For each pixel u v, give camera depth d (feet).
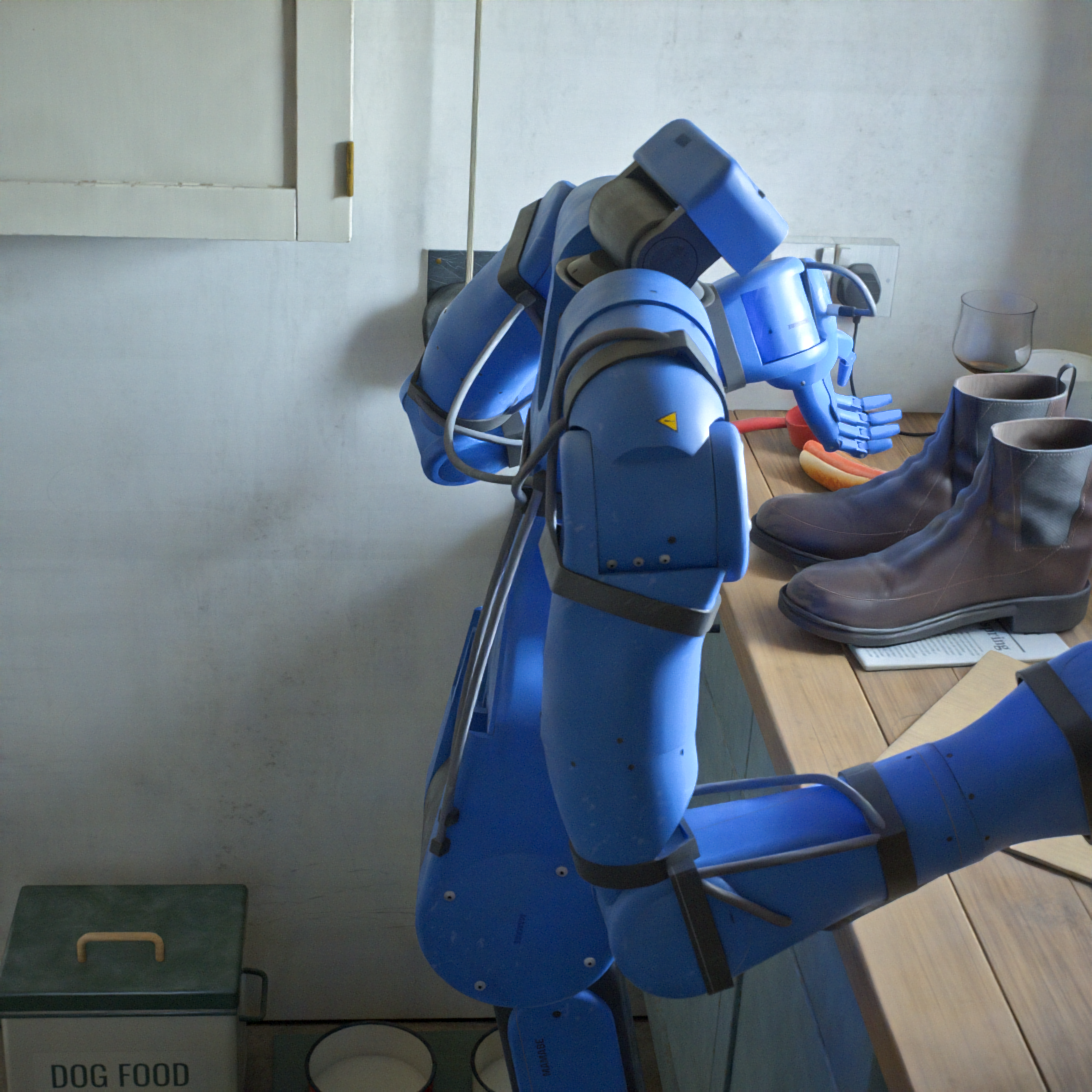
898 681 5.562
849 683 5.535
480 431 5.520
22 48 6.134
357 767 8.025
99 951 7.467
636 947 3.811
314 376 7.270
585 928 4.667
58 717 7.814
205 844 8.130
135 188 6.332
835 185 7.106
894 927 4.498
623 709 3.662
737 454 3.581
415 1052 8.239
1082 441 5.775
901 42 6.898
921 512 6.053
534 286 4.985
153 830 8.080
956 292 7.324
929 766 3.893
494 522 7.589
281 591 7.647
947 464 6.024
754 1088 6.129
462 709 4.389
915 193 7.143
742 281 5.633
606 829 3.756
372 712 7.917
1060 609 5.792
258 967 8.425
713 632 6.666
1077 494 5.639
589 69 6.853
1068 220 7.235
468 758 4.464
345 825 8.143
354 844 8.188
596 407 3.645
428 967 8.495
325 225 6.434
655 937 3.810
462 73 6.825
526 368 5.255
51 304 7.071
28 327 7.102
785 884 3.828
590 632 3.634
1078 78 7.004
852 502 6.129
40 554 7.498
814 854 3.776
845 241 7.131
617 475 3.567
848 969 4.503
